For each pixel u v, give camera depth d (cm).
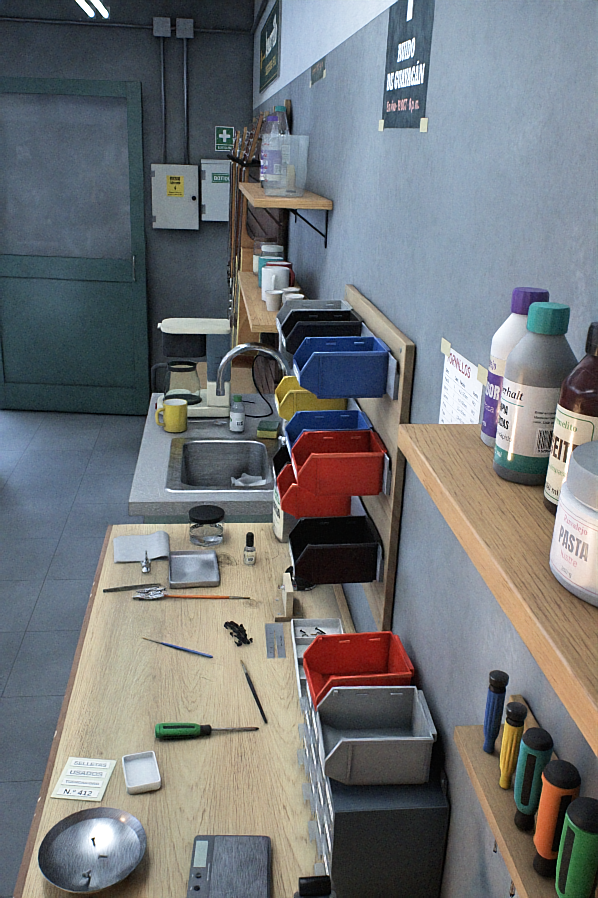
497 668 85.7
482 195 90.1
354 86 167.5
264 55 406.5
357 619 165.0
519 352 55.1
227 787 124.1
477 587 91.9
